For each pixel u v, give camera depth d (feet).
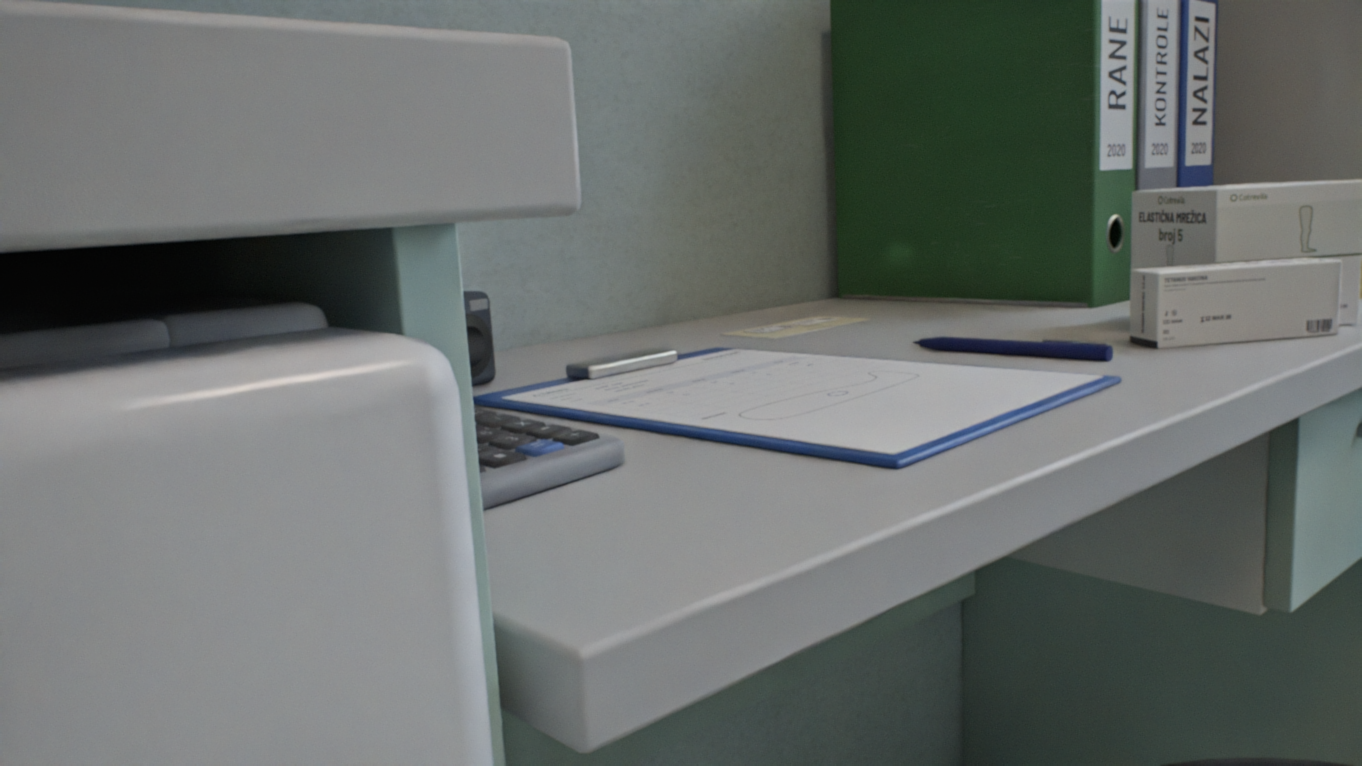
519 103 0.737
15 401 0.549
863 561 1.176
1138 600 3.976
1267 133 3.823
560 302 3.044
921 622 4.387
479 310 2.316
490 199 0.728
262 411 0.618
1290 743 3.651
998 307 3.254
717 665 1.037
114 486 0.566
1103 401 1.820
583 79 3.027
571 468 1.473
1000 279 3.300
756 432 1.660
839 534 1.196
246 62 0.614
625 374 2.288
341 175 0.657
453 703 0.718
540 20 2.915
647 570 1.115
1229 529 2.382
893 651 4.274
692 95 3.303
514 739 2.988
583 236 3.077
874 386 1.988
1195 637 3.838
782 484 1.415
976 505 1.317
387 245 0.859
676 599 1.030
